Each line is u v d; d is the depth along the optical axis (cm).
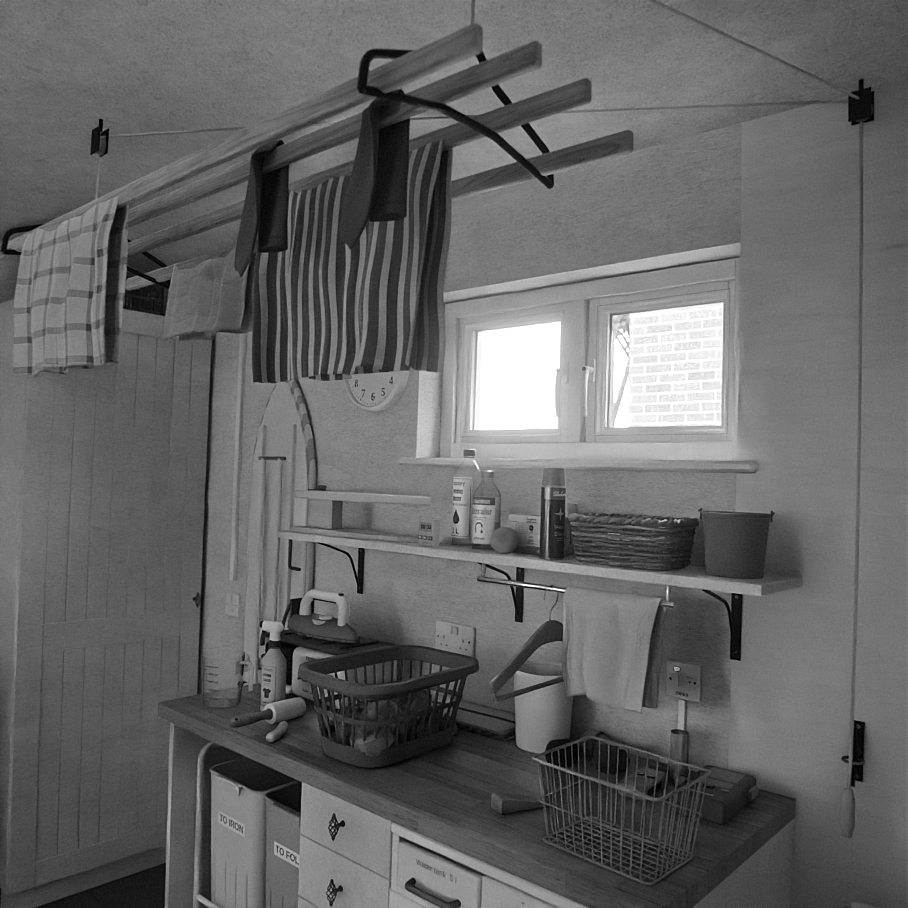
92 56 161.0
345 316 133.5
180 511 312.3
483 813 155.2
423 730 187.0
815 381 168.5
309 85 171.5
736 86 165.1
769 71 158.4
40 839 271.9
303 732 200.6
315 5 141.5
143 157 214.0
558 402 221.0
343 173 136.4
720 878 137.7
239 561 305.7
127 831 295.6
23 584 268.0
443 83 105.7
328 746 181.9
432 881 155.0
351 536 232.3
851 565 162.0
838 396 165.2
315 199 140.6
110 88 174.8
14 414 276.3
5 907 267.5
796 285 172.0
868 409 161.2
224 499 314.4
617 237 202.2
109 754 290.6
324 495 242.2
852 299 164.2
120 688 293.9
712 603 181.2
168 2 141.5
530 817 154.0
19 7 143.6
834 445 165.3
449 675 186.1
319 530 241.2
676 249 191.2
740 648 175.9
